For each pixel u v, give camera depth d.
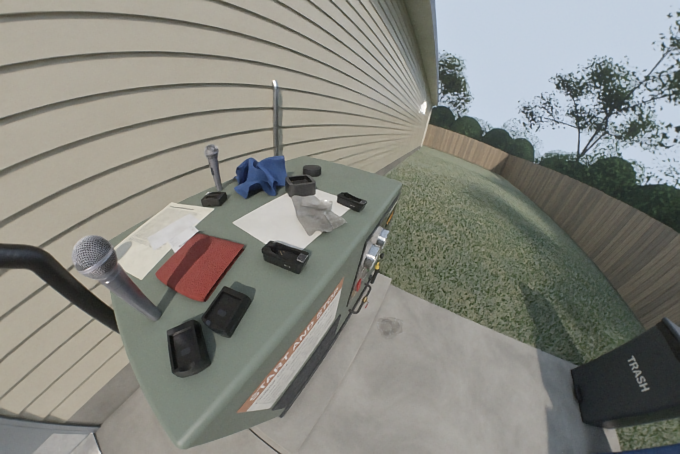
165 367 0.142
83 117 0.167
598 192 2.193
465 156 10.693
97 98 0.178
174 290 0.233
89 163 0.228
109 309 0.211
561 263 1.919
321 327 0.427
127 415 0.354
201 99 0.457
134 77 0.232
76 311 0.250
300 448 0.503
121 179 0.336
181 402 0.119
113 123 0.246
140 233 0.319
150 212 0.468
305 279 0.300
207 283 0.247
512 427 0.483
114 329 0.215
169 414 0.103
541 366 0.737
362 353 0.932
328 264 0.333
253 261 0.315
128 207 0.387
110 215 0.335
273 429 0.504
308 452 0.492
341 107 1.281
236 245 0.326
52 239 0.175
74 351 0.225
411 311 1.185
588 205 2.540
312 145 1.217
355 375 0.825
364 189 0.634
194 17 0.250
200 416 0.115
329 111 1.189
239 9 0.334
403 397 0.727
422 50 2.316
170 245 0.308
